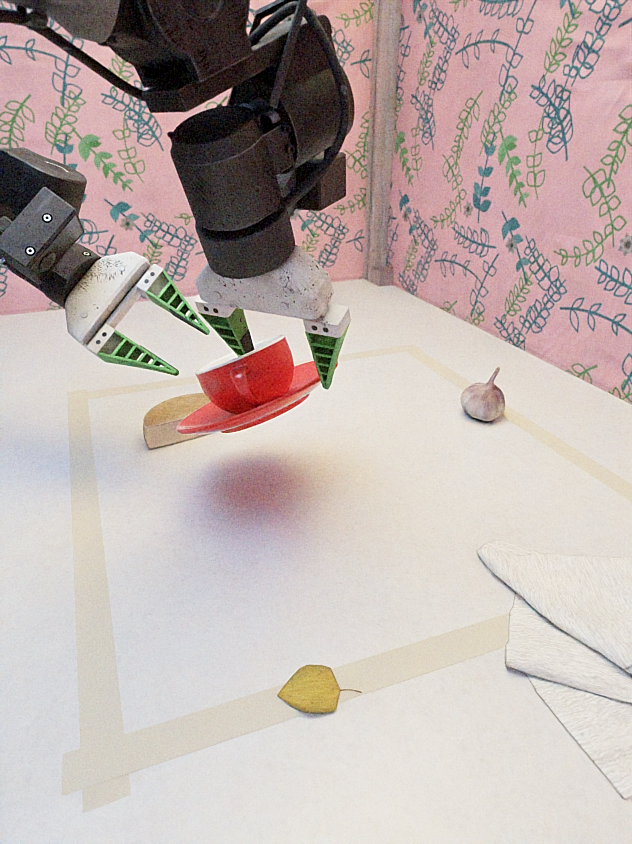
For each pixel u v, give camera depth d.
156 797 0.319
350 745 0.345
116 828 0.305
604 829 0.304
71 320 0.536
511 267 0.925
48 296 0.557
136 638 0.417
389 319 1.080
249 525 0.533
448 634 0.419
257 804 0.316
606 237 0.747
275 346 0.497
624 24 0.673
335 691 0.375
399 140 1.174
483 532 0.522
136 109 1.041
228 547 0.505
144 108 1.045
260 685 0.382
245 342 0.483
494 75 0.887
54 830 0.304
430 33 1.018
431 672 0.390
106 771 0.332
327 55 0.327
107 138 1.045
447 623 0.428
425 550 0.501
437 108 1.037
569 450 0.650
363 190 1.260
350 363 0.886
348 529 0.527
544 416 0.725
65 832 0.304
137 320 1.080
